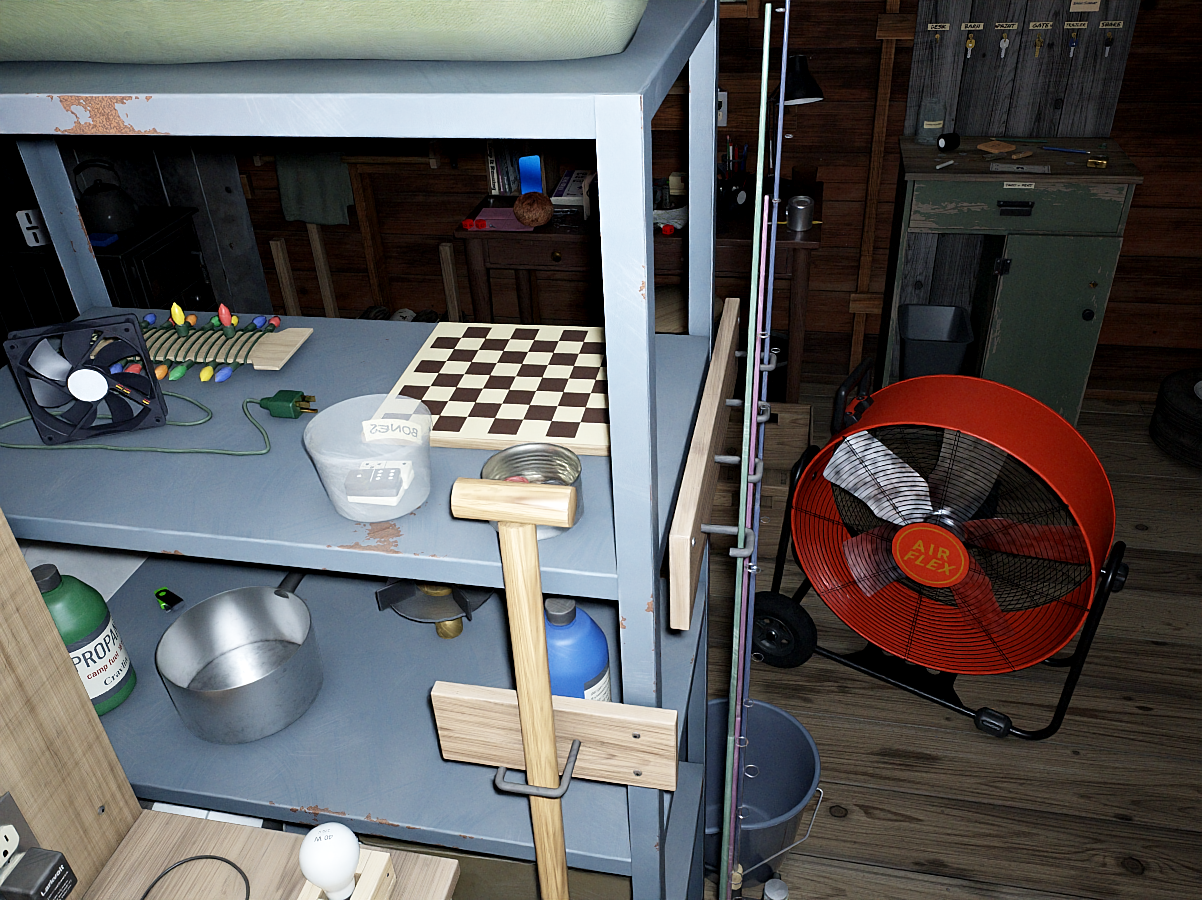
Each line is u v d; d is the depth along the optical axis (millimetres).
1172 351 3390
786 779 2008
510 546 745
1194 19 2853
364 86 643
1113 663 2402
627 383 697
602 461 943
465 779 1101
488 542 846
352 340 1195
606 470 930
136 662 1284
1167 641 2457
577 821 1048
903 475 2209
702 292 1132
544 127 612
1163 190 3119
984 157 2810
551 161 3259
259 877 1010
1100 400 3437
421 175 3611
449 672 1242
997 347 2991
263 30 675
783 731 1978
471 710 892
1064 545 2061
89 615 1154
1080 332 2913
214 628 1261
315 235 3666
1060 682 2359
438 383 1066
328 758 1136
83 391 992
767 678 2415
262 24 671
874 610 2406
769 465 3155
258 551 871
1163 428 3118
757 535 1249
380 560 846
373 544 851
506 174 3189
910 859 1984
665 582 1367
